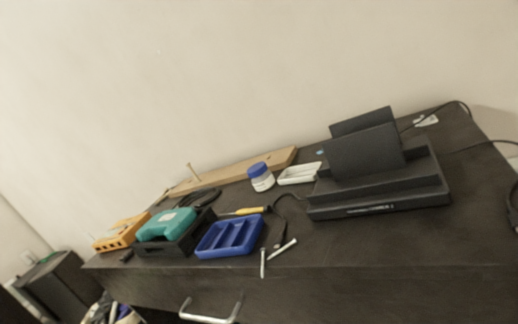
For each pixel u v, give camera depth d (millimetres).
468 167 303
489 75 445
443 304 242
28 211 1874
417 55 473
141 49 719
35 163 1396
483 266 202
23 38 902
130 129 917
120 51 754
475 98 470
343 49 517
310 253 306
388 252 254
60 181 1381
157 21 654
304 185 463
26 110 1147
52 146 1218
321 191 375
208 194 676
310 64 558
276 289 345
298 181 476
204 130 778
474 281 216
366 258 261
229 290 399
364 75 526
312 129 634
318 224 347
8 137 1370
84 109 968
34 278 1483
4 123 1305
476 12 411
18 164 1501
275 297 356
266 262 330
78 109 983
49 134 1172
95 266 614
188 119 782
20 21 864
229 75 651
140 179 1054
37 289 1467
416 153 331
